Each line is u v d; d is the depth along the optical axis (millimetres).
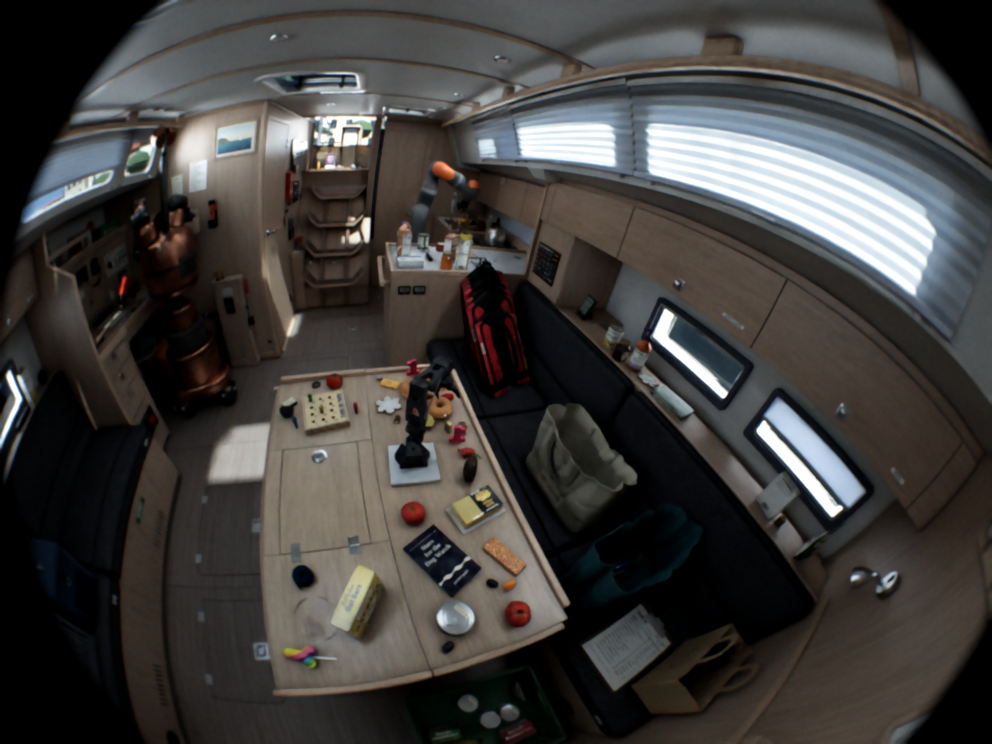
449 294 1850
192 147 853
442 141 2694
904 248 239
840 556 663
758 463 1128
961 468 191
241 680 528
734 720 315
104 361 587
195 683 364
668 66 397
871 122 168
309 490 748
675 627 847
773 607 634
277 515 652
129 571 409
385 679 427
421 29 488
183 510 967
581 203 1413
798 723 162
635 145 808
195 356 1258
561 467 1134
